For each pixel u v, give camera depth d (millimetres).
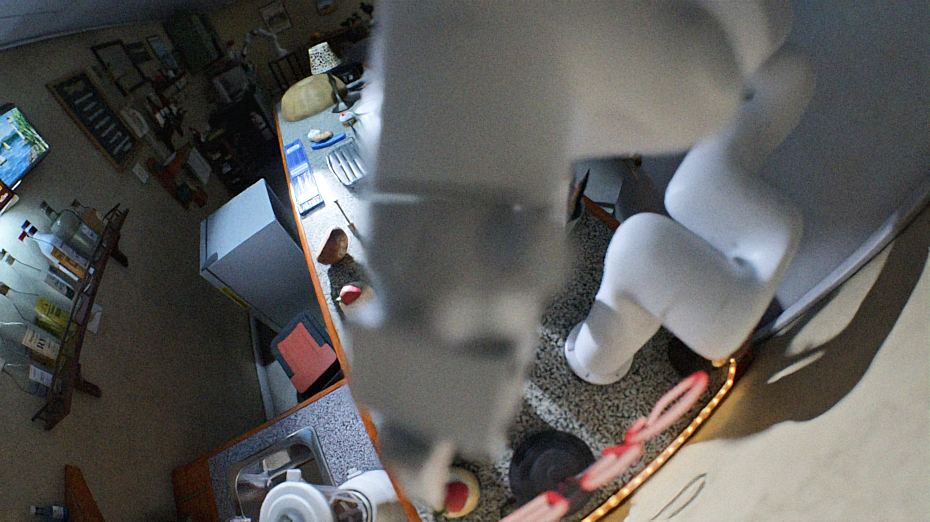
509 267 68
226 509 642
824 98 254
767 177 434
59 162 649
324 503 353
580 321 544
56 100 627
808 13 213
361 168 901
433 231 78
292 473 382
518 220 73
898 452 55
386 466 102
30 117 488
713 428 341
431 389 96
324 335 1328
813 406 167
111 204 947
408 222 80
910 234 136
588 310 554
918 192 128
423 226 79
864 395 110
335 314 644
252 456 732
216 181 2350
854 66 179
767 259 201
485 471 429
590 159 2395
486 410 89
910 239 133
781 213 195
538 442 413
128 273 949
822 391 168
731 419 313
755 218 212
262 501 733
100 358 654
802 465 128
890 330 116
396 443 104
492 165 74
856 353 150
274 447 744
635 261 265
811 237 349
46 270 528
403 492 424
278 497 357
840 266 279
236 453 744
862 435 90
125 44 1236
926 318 78
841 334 195
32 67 463
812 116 289
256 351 1775
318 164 1032
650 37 69
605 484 383
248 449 749
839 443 107
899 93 125
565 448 380
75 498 319
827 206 304
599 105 88
